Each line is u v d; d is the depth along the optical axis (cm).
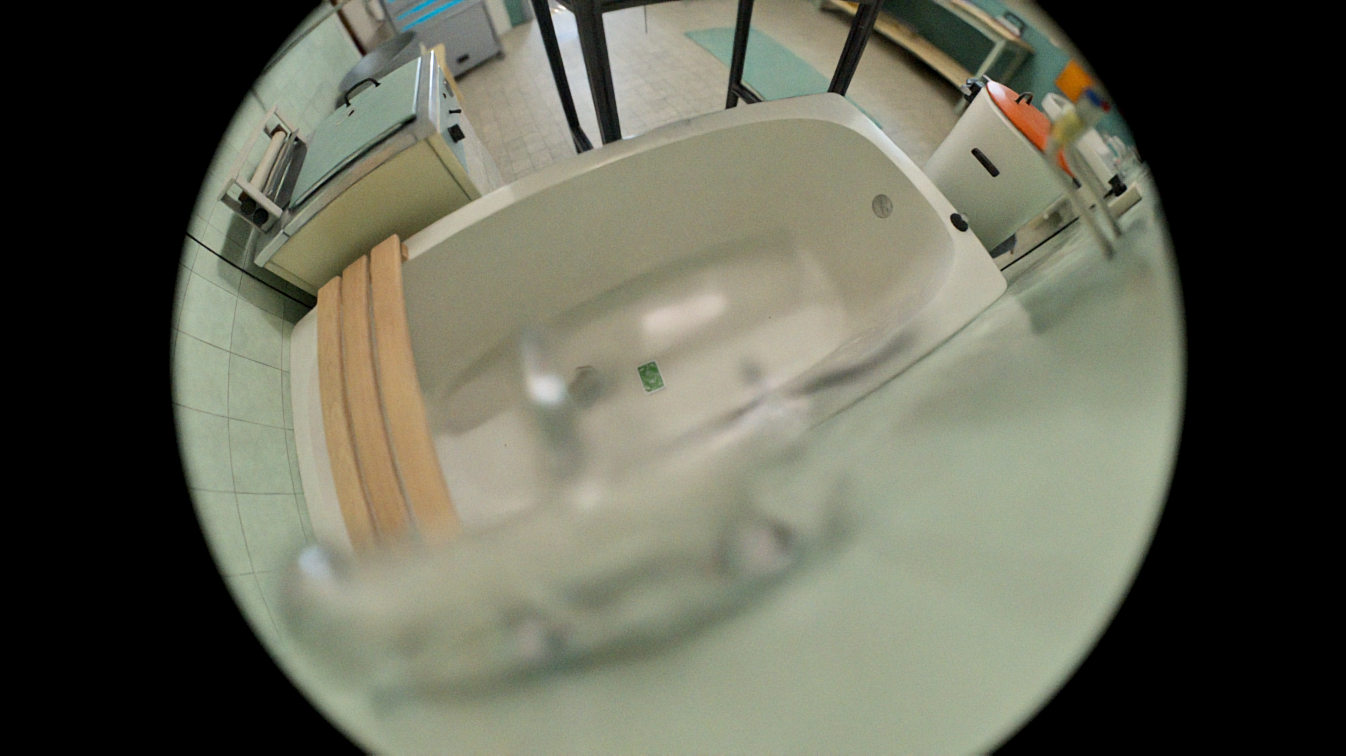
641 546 6.8
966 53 148.3
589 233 76.6
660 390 91.5
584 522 6.6
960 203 66.2
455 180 58.1
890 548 10.4
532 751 5.9
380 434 41.2
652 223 84.1
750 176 82.0
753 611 11.3
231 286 32.9
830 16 205.5
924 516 11.0
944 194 69.4
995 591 5.2
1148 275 8.6
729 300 99.4
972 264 55.6
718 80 156.5
